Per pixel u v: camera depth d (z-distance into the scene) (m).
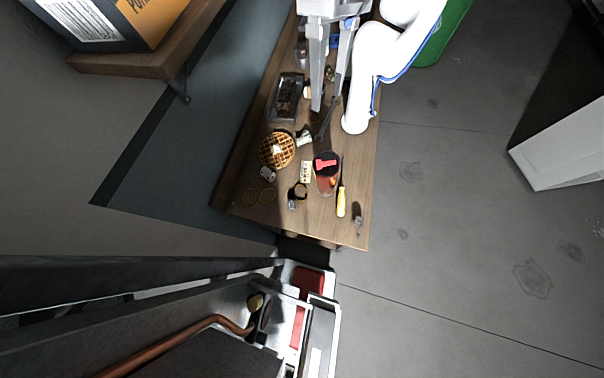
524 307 1.068
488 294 1.116
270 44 0.793
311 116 0.739
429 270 1.209
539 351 0.989
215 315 0.393
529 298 1.081
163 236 0.424
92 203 0.289
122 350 0.218
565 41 1.795
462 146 1.519
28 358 0.146
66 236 0.266
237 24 0.561
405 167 1.519
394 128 1.686
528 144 1.268
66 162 0.254
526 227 1.225
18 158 0.216
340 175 0.616
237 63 0.591
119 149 0.313
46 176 0.239
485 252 1.203
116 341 0.210
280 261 0.985
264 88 0.769
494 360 1.001
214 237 0.616
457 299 1.128
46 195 0.241
